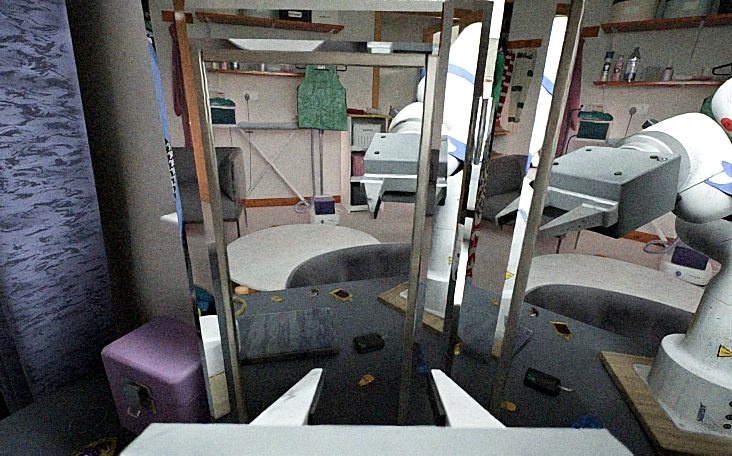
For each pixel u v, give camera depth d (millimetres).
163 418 415
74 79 409
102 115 508
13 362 502
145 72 435
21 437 453
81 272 493
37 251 438
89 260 496
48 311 473
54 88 396
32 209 418
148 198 514
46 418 480
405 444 69
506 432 72
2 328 476
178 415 402
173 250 523
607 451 67
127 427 461
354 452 66
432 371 150
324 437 71
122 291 646
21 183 401
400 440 70
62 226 452
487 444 69
